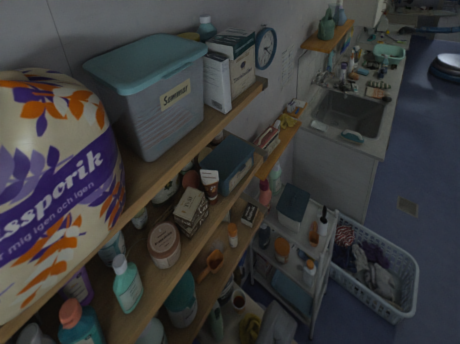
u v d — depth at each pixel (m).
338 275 1.781
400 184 2.366
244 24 1.131
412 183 2.365
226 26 1.023
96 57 0.587
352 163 1.786
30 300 0.327
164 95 0.524
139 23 0.694
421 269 1.773
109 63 0.553
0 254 0.285
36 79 0.374
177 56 0.555
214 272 0.873
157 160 0.557
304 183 2.159
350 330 1.534
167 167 0.537
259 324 0.981
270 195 1.424
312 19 1.883
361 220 1.907
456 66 3.680
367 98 2.218
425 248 1.885
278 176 1.496
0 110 0.313
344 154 1.803
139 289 0.580
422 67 4.237
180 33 0.825
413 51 4.794
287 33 1.547
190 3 0.837
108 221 0.401
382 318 1.569
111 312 0.570
